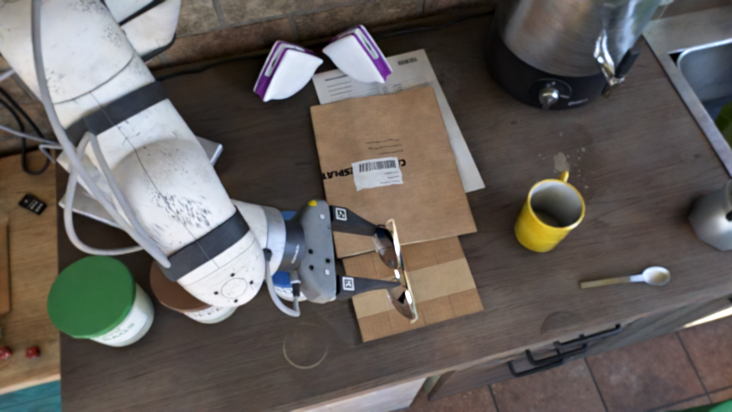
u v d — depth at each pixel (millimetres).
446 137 901
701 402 1598
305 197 864
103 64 392
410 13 1041
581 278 811
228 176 879
